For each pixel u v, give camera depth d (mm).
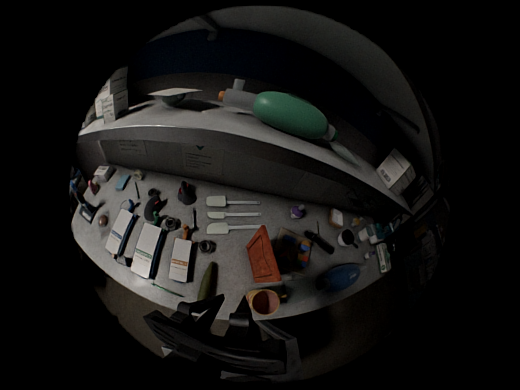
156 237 349
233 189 640
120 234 276
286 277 436
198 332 56
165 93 169
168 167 538
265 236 311
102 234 230
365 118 333
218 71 251
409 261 1545
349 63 147
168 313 605
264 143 191
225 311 296
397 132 322
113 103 98
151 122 160
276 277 252
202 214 504
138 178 472
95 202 267
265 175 597
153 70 173
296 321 885
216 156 508
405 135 276
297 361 150
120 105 130
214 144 190
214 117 223
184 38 112
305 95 317
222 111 260
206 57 202
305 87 294
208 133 173
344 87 263
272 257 280
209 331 635
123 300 396
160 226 403
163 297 246
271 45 184
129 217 335
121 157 430
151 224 390
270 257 282
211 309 117
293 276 445
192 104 263
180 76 235
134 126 133
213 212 513
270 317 314
